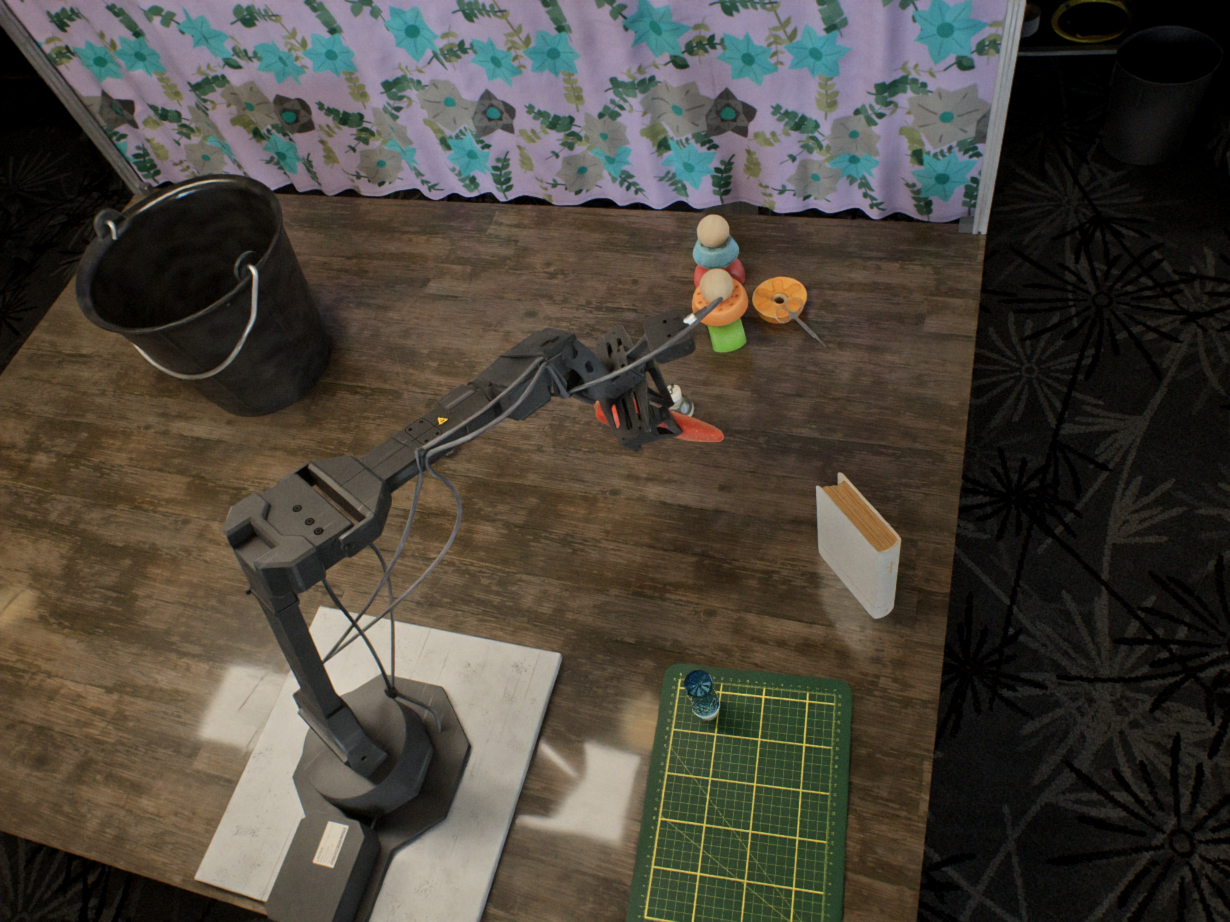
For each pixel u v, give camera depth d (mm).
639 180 1555
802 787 1032
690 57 1337
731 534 1221
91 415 1570
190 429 1509
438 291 1574
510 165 1613
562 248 1574
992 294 2423
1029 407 2221
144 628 1315
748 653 1129
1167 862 1668
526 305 1517
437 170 1663
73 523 1447
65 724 1255
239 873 1088
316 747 1067
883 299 1385
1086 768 1775
